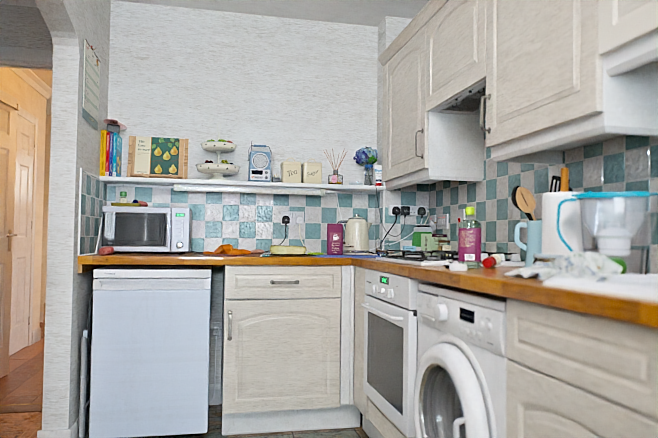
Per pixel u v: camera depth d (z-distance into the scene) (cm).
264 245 331.5
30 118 473.8
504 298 147.4
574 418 108.9
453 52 233.0
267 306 271.9
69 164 245.2
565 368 111.6
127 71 318.4
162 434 260.3
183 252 313.9
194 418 263.4
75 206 246.7
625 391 95.3
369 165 336.6
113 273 257.5
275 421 278.0
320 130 341.5
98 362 255.1
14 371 393.1
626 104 146.2
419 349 193.0
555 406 114.6
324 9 325.9
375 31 350.9
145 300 260.3
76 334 253.3
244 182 310.9
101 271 257.0
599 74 144.9
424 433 177.1
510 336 132.4
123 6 319.0
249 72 333.2
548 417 117.4
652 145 165.2
